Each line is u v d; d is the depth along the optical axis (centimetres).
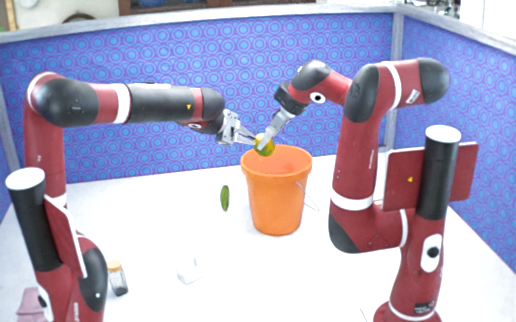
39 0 227.4
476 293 139.7
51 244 93.7
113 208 195.9
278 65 211.0
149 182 216.2
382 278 150.3
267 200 166.3
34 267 95.2
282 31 204.4
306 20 204.1
